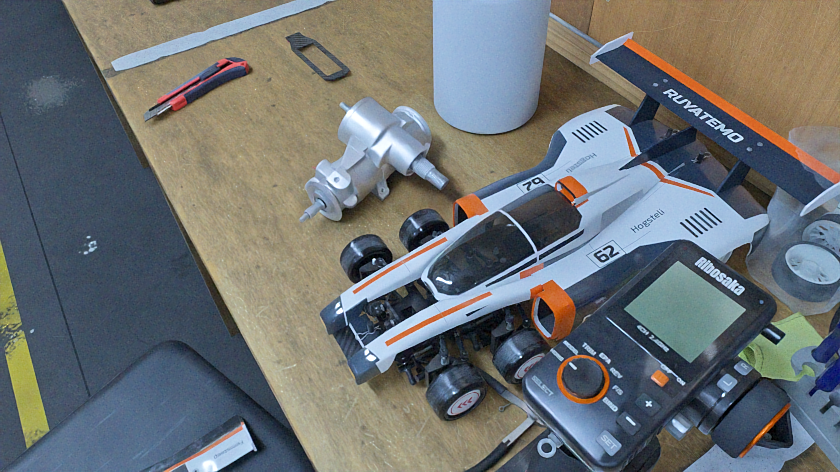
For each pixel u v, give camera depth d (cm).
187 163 80.1
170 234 175.7
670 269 42.3
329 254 69.3
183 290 162.5
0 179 193.2
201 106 88.0
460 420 55.9
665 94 65.7
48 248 173.6
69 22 255.3
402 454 54.1
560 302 56.4
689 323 40.0
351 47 96.9
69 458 86.9
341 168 68.9
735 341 38.9
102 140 204.3
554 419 38.3
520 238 58.0
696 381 38.0
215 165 79.7
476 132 81.4
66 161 197.9
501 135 81.8
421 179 76.8
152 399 92.5
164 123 85.7
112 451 87.4
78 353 150.8
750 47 70.5
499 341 59.5
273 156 80.5
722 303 40.3
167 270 167.1
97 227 178.4
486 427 55.4
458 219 68.3
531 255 57.7
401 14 103.0
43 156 199.8
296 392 58.3
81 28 103.2
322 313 58.4
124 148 201.2
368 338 57.5
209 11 105.6
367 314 63.8
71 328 155.7
